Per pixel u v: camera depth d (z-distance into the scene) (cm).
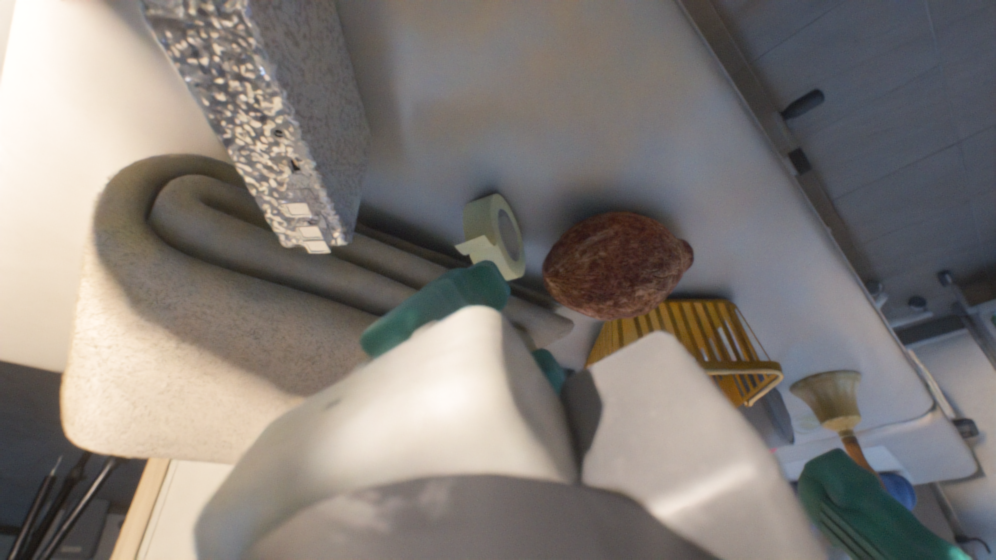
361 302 29.0
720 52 98.2
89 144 27.0
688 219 34.1
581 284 29.6
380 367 6.9
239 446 43.9
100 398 33.6
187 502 81.9
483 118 26.8
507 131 27.5
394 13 21.7
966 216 144.0
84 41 22.3
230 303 24.4
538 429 5.6
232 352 28.6
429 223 33.6
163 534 78.4
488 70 24.3
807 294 43.1
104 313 25.7
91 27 21.8
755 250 37.5
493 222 28.3
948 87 106.9
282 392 34.0
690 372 6.5
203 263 23.9
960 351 189.1
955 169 127.8
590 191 31.5
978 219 145.4
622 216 30.7
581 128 27.5
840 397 57.4
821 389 58.4
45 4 21.4
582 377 7.9
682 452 5.4
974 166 127.1
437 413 5.2
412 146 28.1
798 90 106.2
